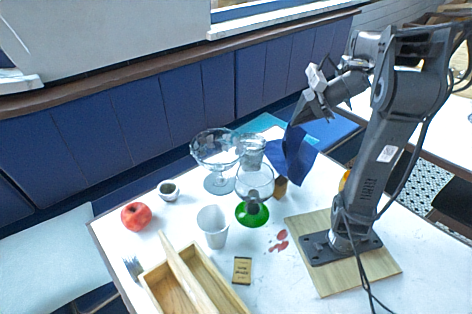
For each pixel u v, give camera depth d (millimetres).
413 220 696
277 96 1612
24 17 760
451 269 605
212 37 1130
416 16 2424
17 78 798
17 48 780
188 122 1265
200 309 466
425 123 384
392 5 2036
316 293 560
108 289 828
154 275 545
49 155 930
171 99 1137
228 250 628
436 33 397
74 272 780
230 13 1233
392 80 373
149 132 1154
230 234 659
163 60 1032
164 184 723
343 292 562
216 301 540
